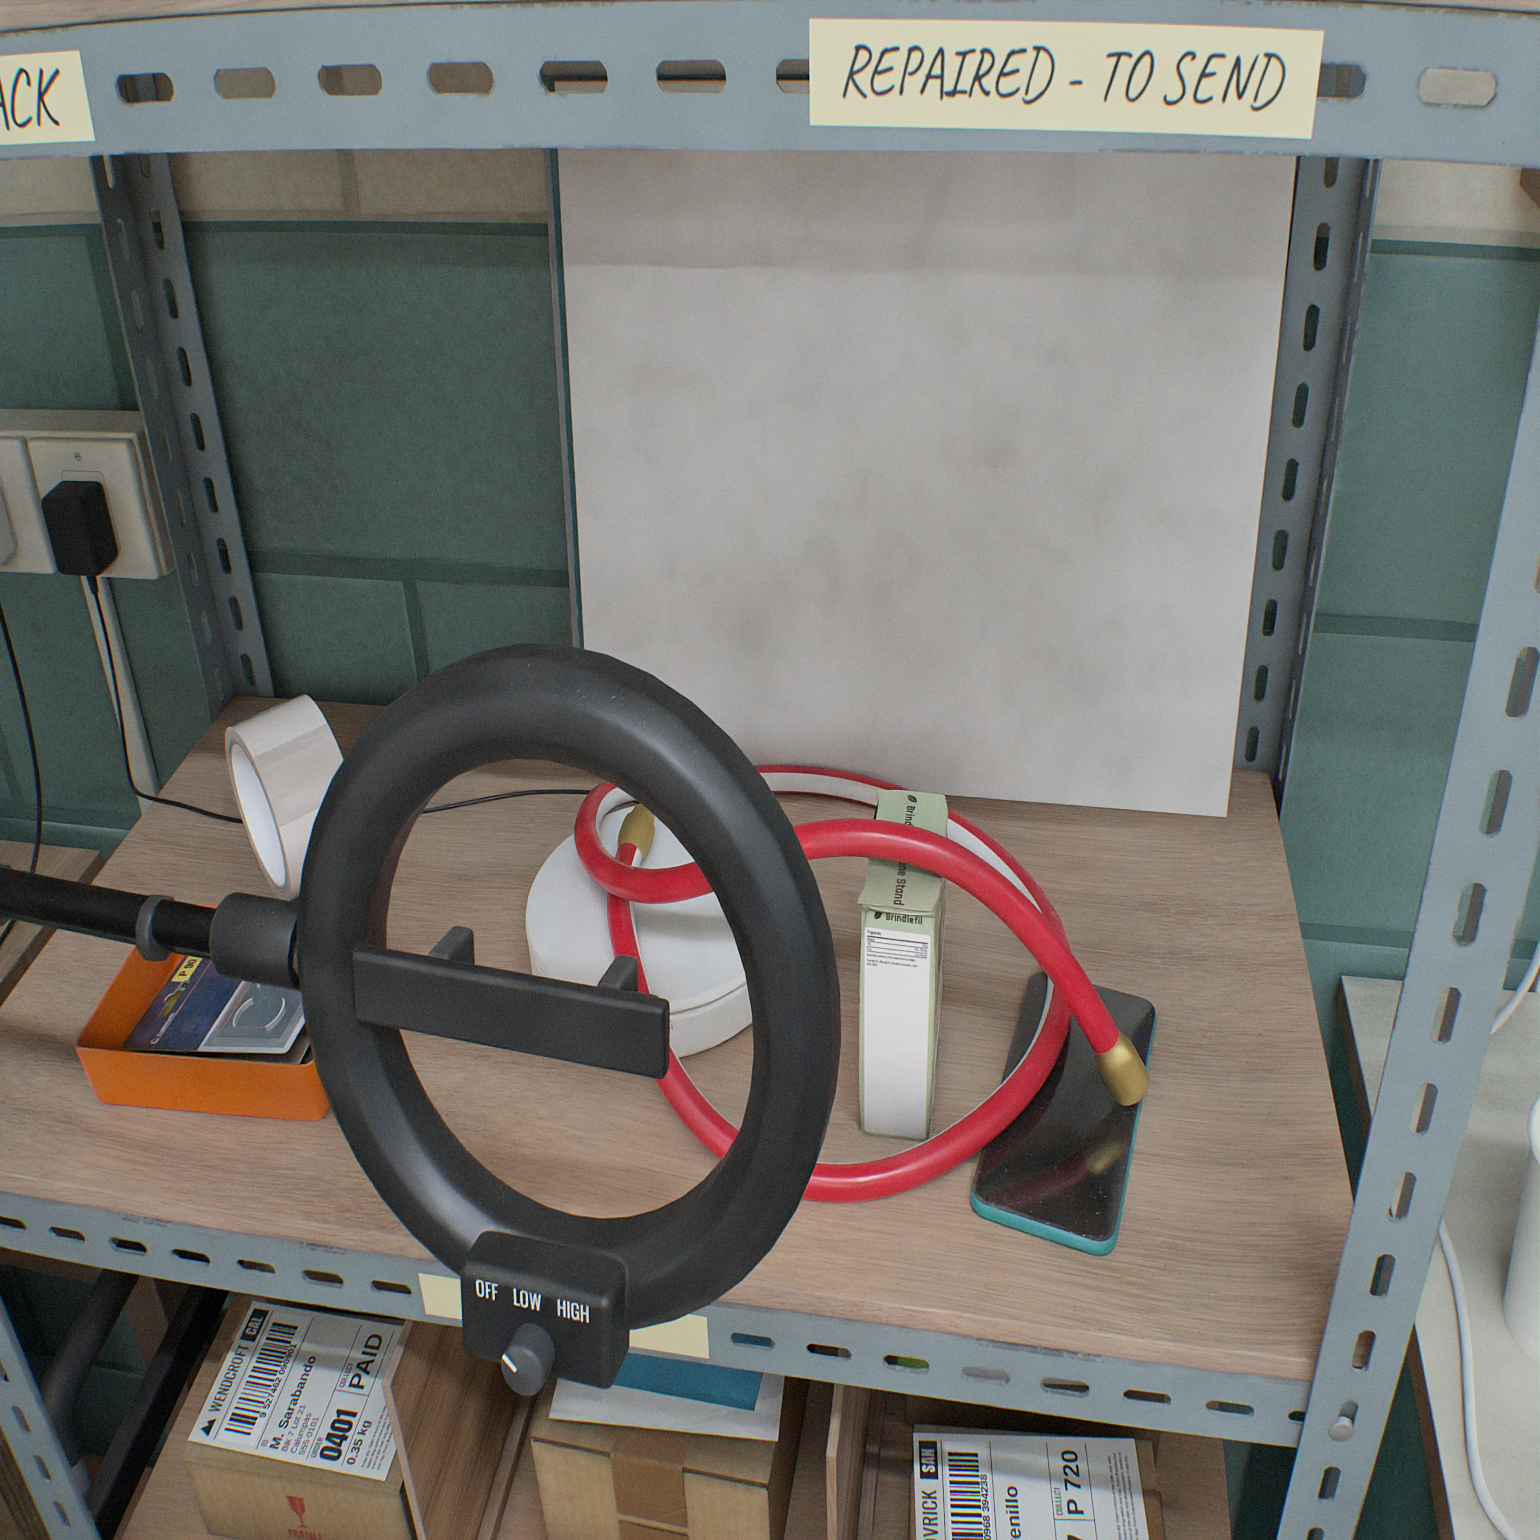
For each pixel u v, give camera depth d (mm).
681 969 756
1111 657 883
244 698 1056
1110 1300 644
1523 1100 916
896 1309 648
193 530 998
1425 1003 518
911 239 823
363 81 862
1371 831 970
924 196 815
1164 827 900
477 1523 938
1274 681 912
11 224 945
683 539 907
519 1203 520
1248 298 802
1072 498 855
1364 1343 622
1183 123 405
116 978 776
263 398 970
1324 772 956
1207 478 838
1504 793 507
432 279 912
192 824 942
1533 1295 759
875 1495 956
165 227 910
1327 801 965
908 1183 683
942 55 408
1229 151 406
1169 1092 735
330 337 942
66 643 1093
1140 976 800
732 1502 873
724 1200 476
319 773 836
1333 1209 677
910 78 412
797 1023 449
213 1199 707
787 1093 456
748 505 892
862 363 851
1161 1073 745
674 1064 709
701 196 836
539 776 968
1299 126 399
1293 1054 752
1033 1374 648
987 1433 913
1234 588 856
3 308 973
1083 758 908
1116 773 907
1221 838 889
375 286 920
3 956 1046
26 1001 819
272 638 1058
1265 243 791
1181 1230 671
